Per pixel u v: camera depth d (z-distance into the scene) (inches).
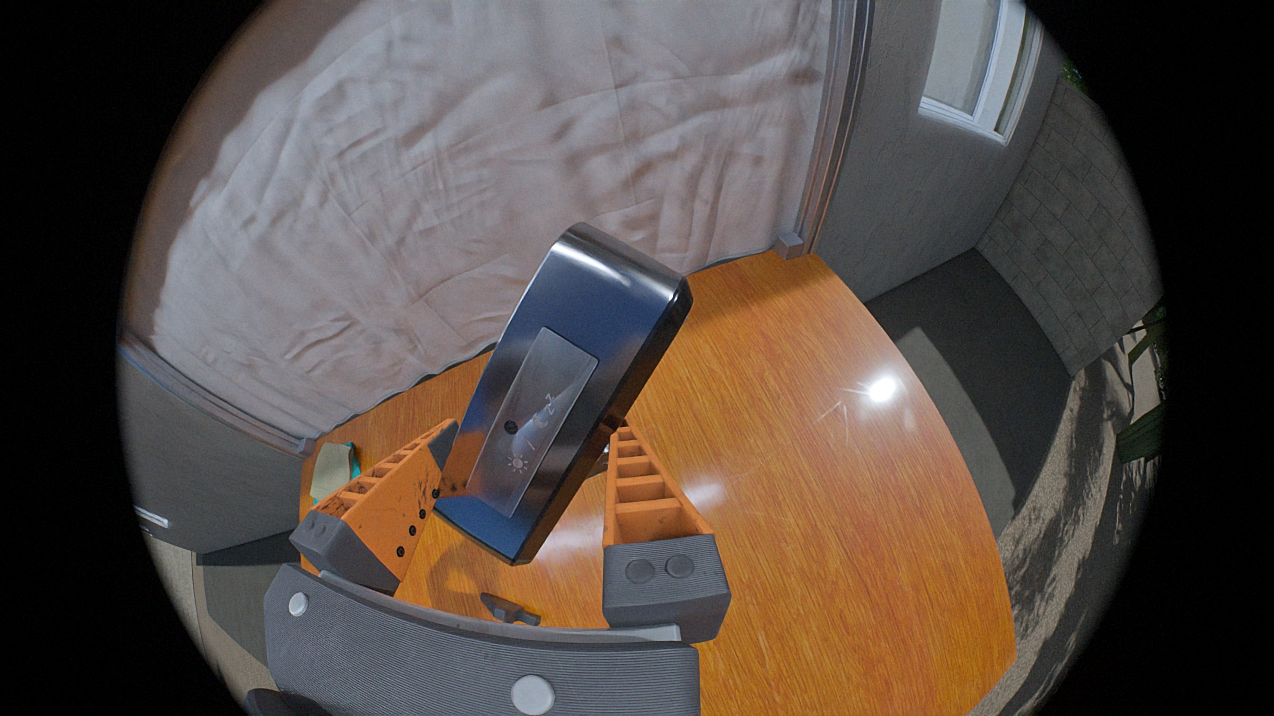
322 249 8.17
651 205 14.41
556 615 10.50
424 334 15.44
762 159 13.22
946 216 35.34
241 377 8.73
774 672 7.83
